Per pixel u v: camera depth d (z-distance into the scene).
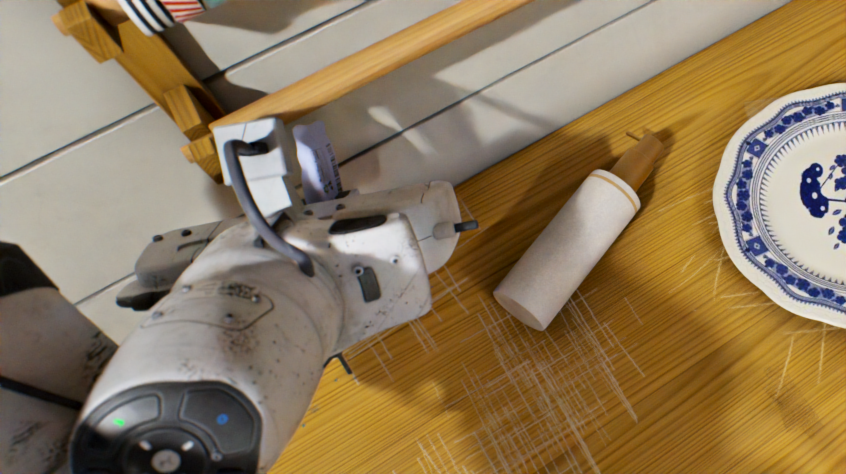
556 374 0.717
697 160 0.827
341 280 0.479
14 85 0.499
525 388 0.711
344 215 0.525
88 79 0.525
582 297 0.753
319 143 0.616
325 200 0.608
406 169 0.761
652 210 0.799
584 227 0.728
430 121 0.736
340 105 0.662
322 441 0.690
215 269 0.429
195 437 0.346
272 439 0.368
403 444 0.688
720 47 0.901
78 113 0.536
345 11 0.604
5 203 0.550
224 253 0.440
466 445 0.687
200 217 0.658
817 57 0.892
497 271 0.768
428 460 0.681
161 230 0.644
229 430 0.351
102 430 0.333
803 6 0.930
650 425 0.693
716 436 0.688
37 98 0.513
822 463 0.676
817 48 0.899
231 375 0.356
